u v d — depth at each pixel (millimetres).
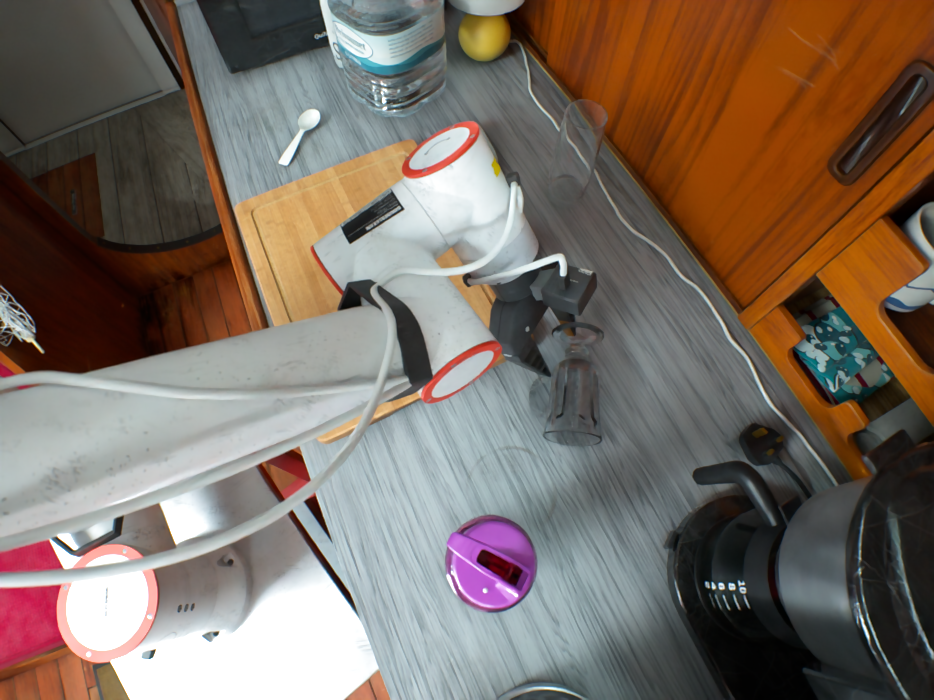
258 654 633
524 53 900
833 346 617
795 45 442
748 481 443
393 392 345
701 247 696
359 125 829
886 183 409
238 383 283
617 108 744
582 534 559
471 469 591
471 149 413
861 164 426
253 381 288
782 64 464
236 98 864
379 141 813
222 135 825
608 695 490
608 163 791
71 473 223
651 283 697
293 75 887
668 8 568
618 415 618
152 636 475
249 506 715
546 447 602
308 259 690
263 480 731
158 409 253
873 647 244
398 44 707
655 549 551
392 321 356
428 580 540
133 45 1946
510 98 855
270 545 693
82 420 231
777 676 466
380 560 549
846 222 462
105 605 471
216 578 609
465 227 448
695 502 572
